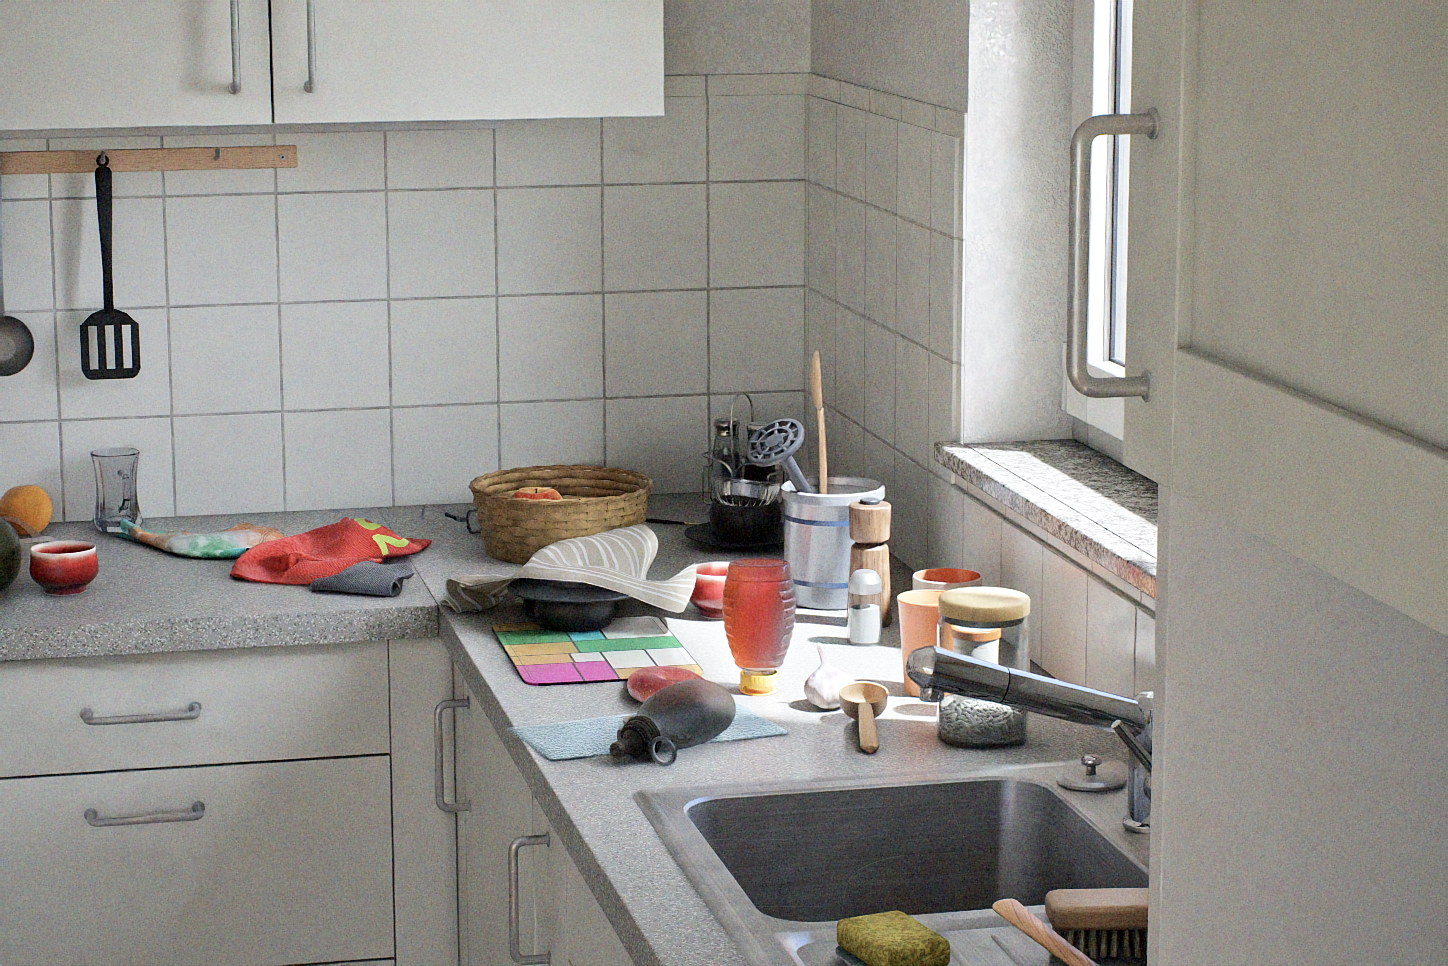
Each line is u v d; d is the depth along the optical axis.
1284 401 1.417
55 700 3.853
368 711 3.941
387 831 3.975
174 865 3.923
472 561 4.155
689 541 4.272
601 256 4.504
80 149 4.319
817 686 3.419
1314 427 1.386
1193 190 1.532
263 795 3.932
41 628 3.813
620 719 3.384
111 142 4.326
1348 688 1.659
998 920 2.757
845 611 3.877
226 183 4.370
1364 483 1.338
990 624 3.258
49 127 3.971
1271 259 1.444
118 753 3.882
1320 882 1.677
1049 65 3.824
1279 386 1.433
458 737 3.941
